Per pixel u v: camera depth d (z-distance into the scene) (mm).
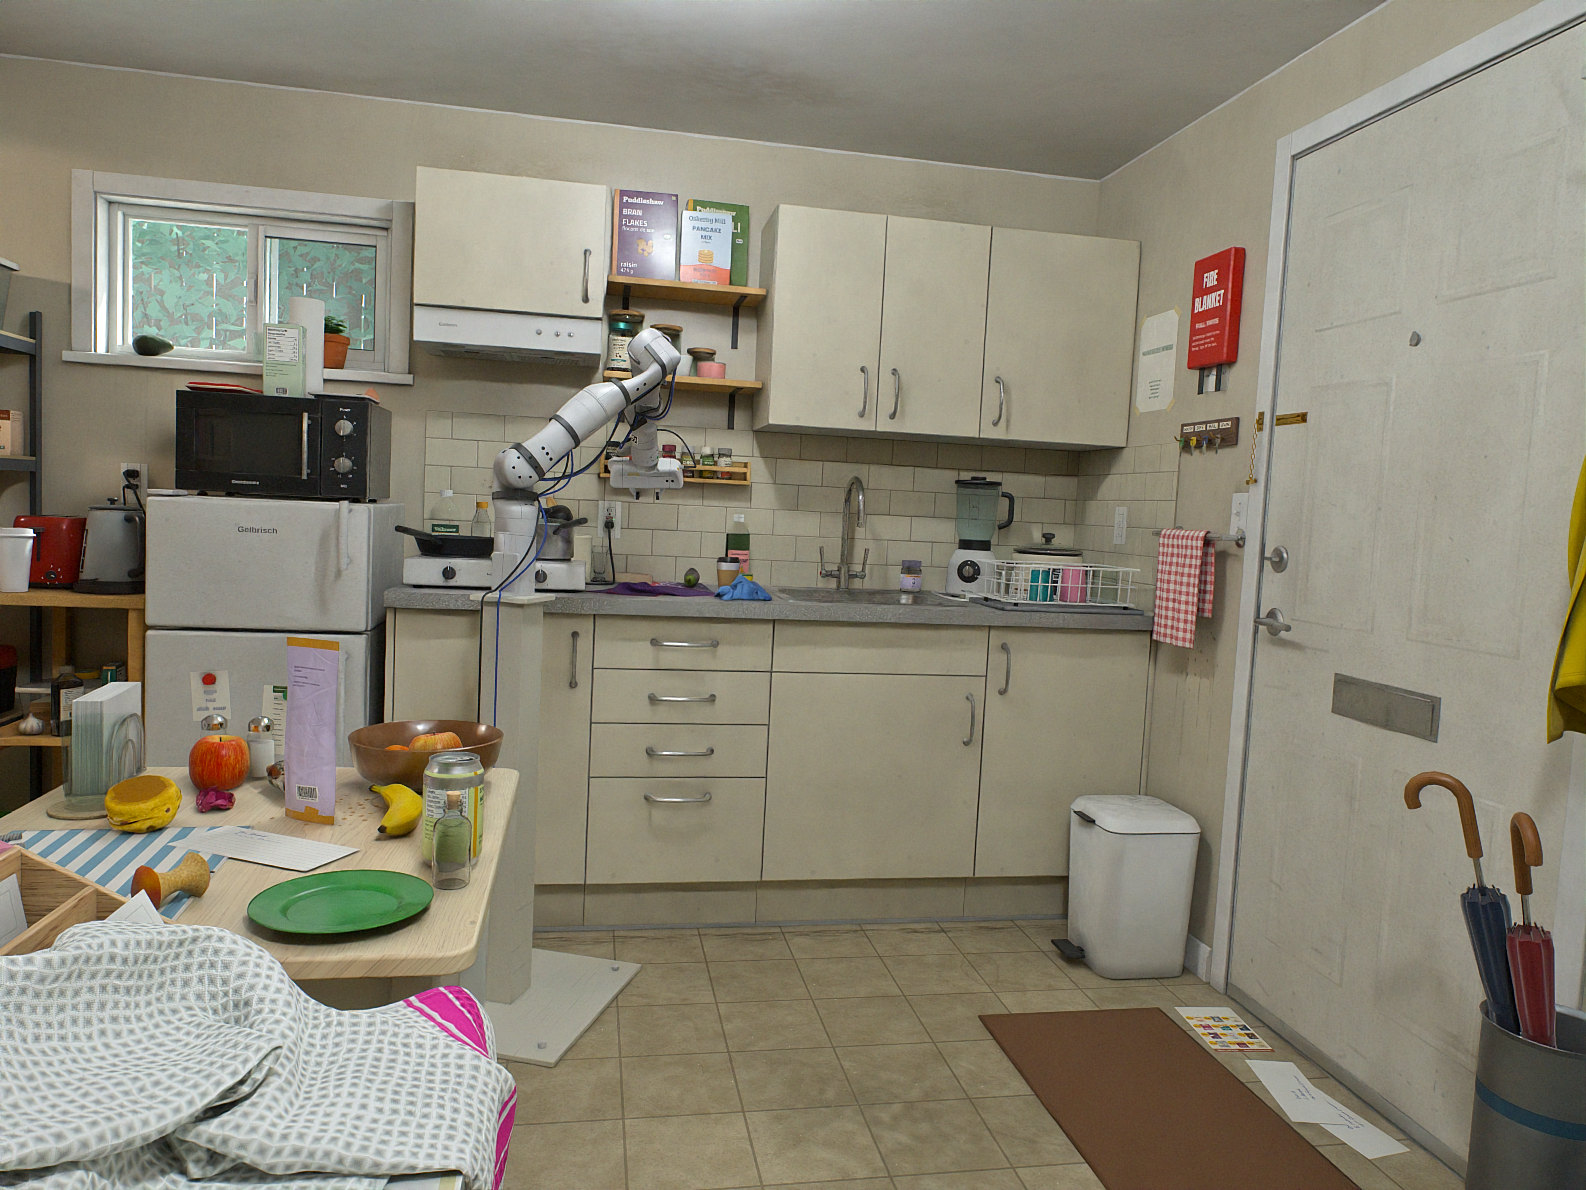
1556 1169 1585
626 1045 2307
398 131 3141
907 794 2983
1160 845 2739
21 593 2647
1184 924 2780
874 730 2950
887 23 2492
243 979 638
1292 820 2474
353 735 1520
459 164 3179
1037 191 3518
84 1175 486
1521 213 1918
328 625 2651
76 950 567
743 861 2910
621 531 3346
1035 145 3254
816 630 2897
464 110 3170
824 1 2400
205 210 3126
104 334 3080
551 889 2884
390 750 1431
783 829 2924
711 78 2866
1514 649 1899
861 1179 1884
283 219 3171
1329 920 2341
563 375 3283
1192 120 2992
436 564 2781
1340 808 2320
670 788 2857
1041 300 3213
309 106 3091
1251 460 2682
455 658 2726
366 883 1125
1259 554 2624
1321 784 2382
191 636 2594
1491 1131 1651
